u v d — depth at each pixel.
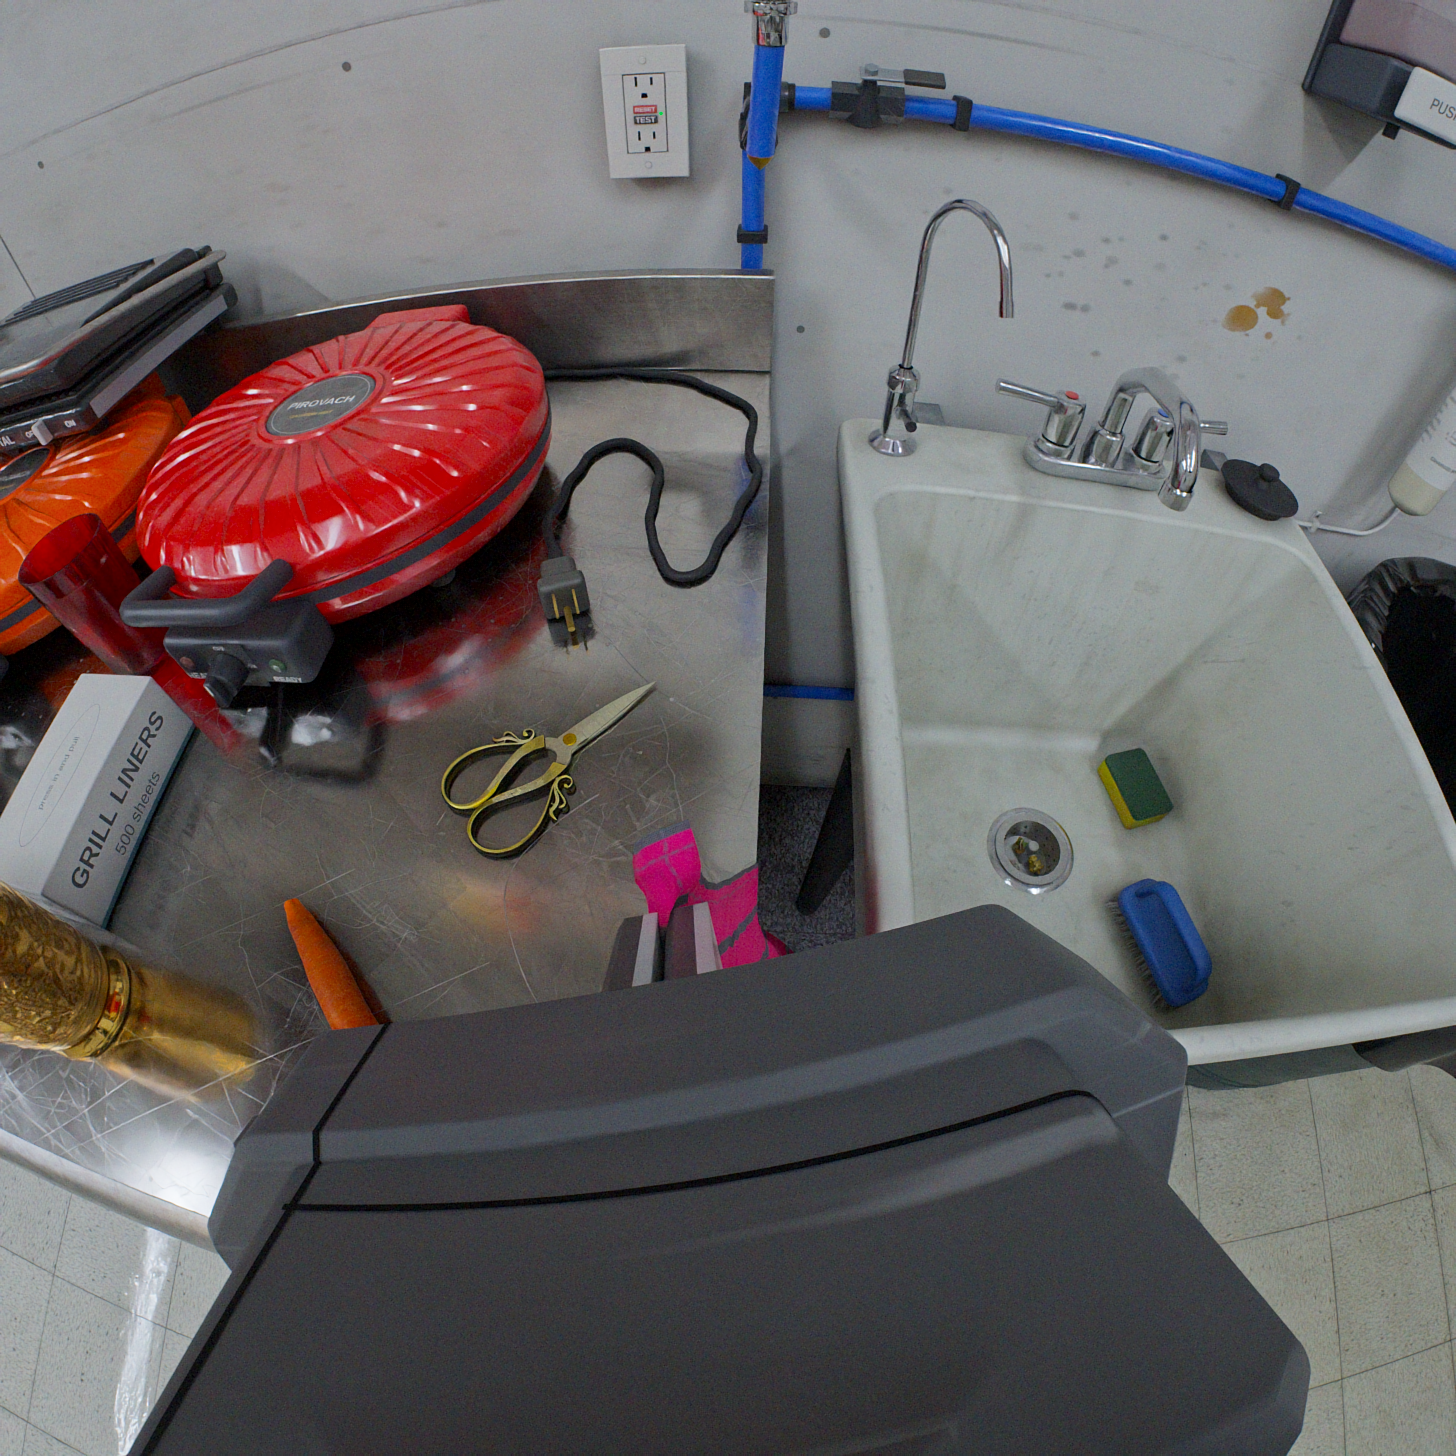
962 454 0.629
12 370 0.336
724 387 0.602
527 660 0.423
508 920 0.334
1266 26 0.312
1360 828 0.490
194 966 0.313
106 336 0.411
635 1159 0.055
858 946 0.081
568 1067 0.067
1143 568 0.637
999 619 0.715
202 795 0.371
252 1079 0.283
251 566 0.357
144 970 0.309
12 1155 0.247
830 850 1.002
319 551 0.363
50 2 0.291
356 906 0.336
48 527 0.391
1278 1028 0.333
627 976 0.111
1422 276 0.438
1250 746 0.656
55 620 0.425
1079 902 0.743
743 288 0.547
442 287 0.552
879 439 0.624
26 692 0.423
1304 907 0.548
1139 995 0.678
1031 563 0.652
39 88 0.349
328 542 0.364
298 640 0.374
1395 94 0.271
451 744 0.390
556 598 0.426
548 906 0.338
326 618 0.404
